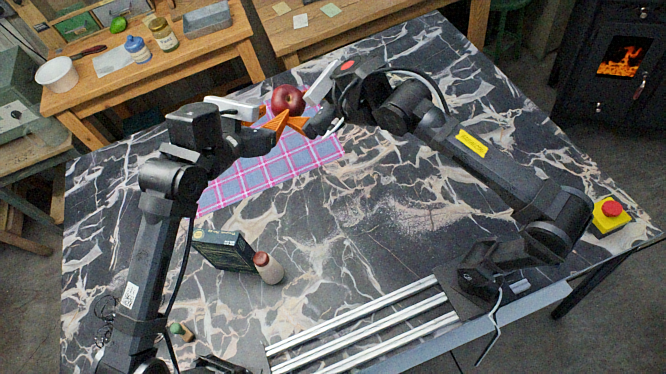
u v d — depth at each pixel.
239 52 1.667
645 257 1.626
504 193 0.565
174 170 0.533
